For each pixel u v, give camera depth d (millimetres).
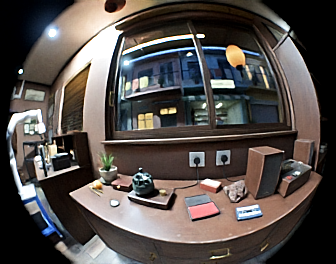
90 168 759
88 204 280
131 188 466
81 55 868
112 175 527
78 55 903
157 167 620
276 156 226
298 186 125
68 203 397
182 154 582
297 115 312
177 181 569
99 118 723
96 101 731
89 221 307
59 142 868
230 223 192
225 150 518
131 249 250
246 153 493
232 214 230
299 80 191
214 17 474
